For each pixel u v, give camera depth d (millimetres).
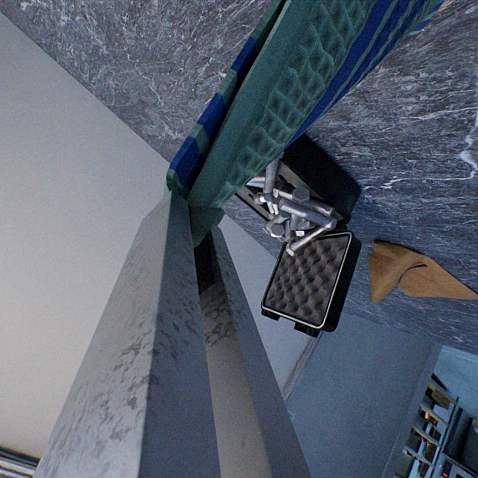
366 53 126
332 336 1513
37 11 589
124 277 61
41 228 732
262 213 621
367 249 618
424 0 144
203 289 66
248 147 98
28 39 717
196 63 443
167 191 86
